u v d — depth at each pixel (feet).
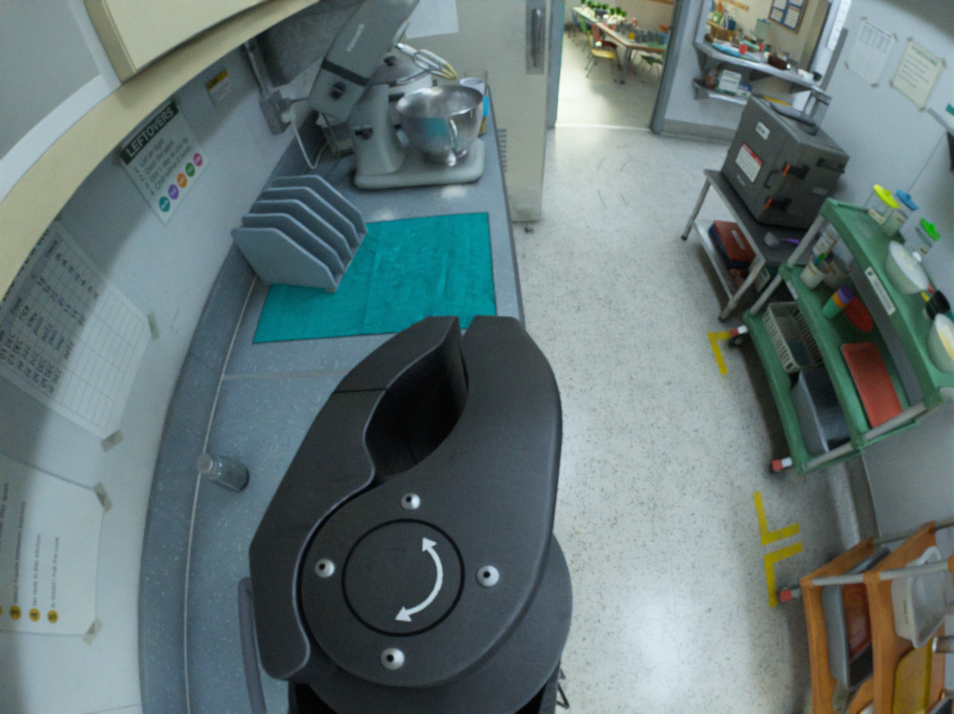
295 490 0.252
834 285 3.668
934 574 1.476
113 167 1.198
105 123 0.462
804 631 2.991
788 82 6.637
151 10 0.424
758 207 4.426
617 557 4.004
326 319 2.326
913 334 1.986
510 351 0.372
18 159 0.271
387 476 0.306
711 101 7.787
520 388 0.317
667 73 7.311
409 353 0.384
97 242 1.180
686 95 7.775
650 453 4.645
